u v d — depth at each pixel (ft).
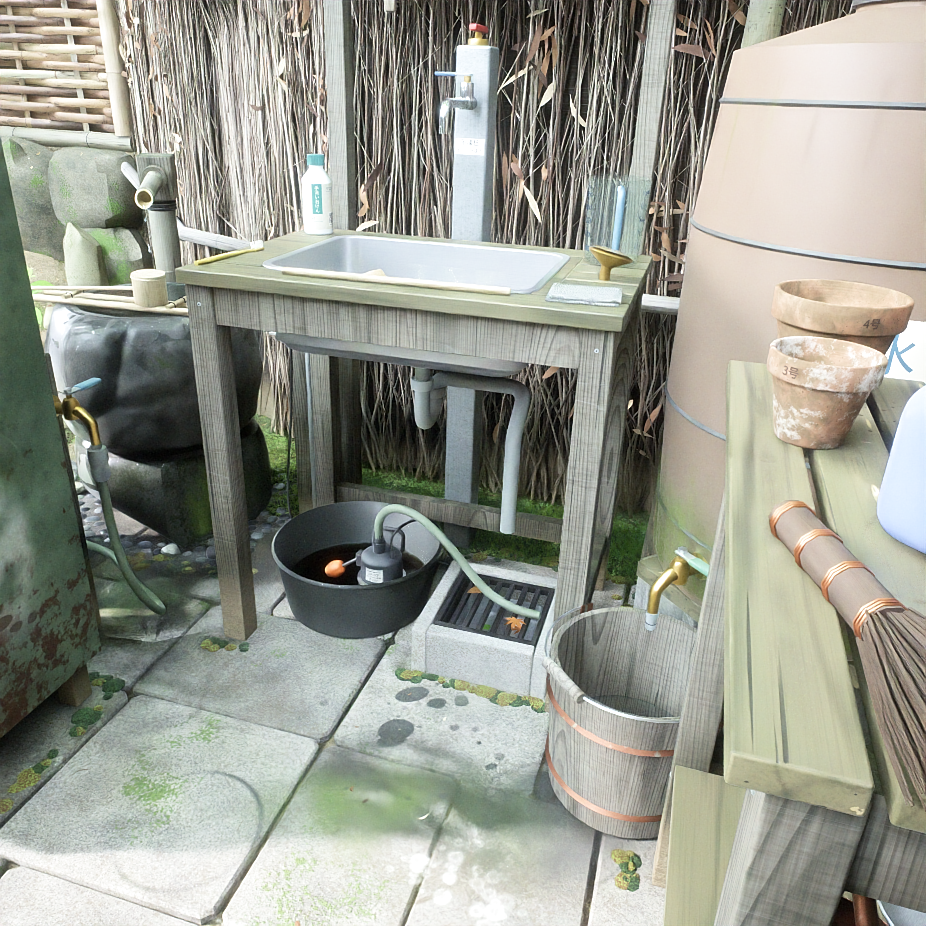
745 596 1.538
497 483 7.503
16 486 4.001
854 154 2.938
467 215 5.485
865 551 1.708
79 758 4.443
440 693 5.003
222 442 4.786
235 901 3.701
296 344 4.611
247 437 6.741
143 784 4.292
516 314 3.885
